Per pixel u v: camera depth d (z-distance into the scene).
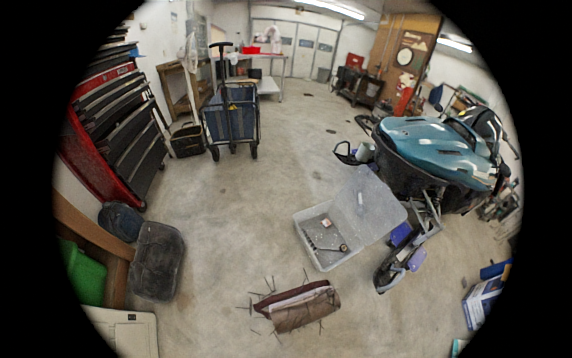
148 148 0.887
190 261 0.814
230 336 0.577
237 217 1.070
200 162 1.390
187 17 1.386
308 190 1.309
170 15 0.958
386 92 2.706
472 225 1.252
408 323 0.629
